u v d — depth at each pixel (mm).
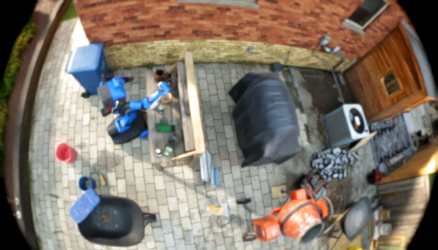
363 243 3459
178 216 2888
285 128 2384
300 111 4019
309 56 4000
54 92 2904
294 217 2083
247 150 3145
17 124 2212
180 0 2181
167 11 2356
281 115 2433
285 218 2144
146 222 2535
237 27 2939
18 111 2272
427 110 7387
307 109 4081
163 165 2817
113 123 2905
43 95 2816
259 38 3284
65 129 2799
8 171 1959
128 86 3319
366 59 3902
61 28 3311
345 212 3207
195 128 2037
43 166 2485
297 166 3613
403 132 5234
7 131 2139
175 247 2716
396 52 2894
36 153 2496
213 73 3793
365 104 4227
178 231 2811
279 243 3085
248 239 2789
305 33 3187
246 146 3092
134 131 2955
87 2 1724
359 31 2972
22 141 2272
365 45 3510
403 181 3094
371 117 4052
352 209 2871
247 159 3081
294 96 4099
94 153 2842
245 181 3302
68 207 2439
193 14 2520
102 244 1903
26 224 1856
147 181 2940
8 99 2277
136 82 3376
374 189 4001
